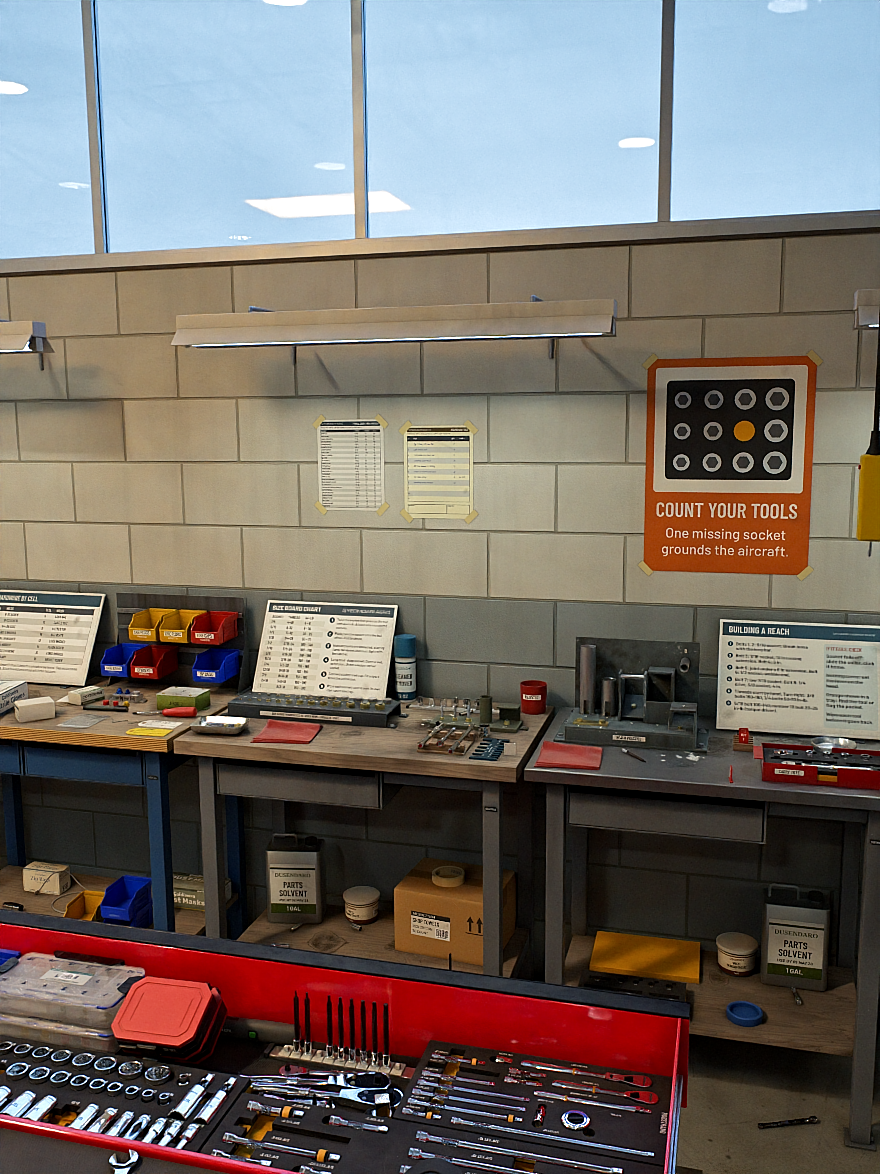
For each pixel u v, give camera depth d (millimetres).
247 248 3404
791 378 2891
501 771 2648
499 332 2718
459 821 3347
